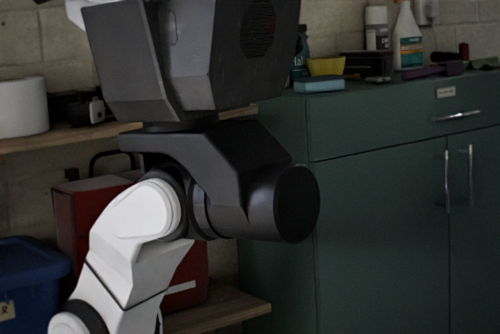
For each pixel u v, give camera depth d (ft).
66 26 6.176
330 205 6.318
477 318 7.505
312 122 6.131
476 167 7.249
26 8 5.979
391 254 6.754
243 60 3.676
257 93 3.831
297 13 3.915
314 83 6.309
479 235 7.378
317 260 6.330
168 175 3.913
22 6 5.960
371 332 6.726
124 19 3.644
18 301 5.180
